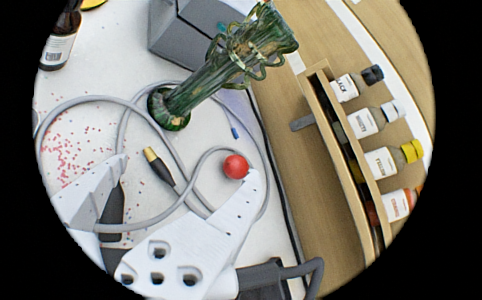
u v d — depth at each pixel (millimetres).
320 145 294
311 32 340
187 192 154
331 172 276
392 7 247
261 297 168
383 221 163
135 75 177
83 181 69
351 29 481
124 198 114
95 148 121
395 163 183
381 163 193
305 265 54
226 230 61
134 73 177
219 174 211
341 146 248
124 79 165
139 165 143
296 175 310
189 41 204
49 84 109
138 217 124
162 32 185
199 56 230
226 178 217
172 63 231
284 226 270
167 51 209
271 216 255
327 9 325
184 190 166
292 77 350
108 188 82
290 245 260
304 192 296
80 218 56
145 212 130
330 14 320
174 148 172
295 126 326
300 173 307
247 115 335
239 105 328
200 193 172
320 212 273
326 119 231
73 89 124
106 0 176
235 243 56
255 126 342
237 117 295
